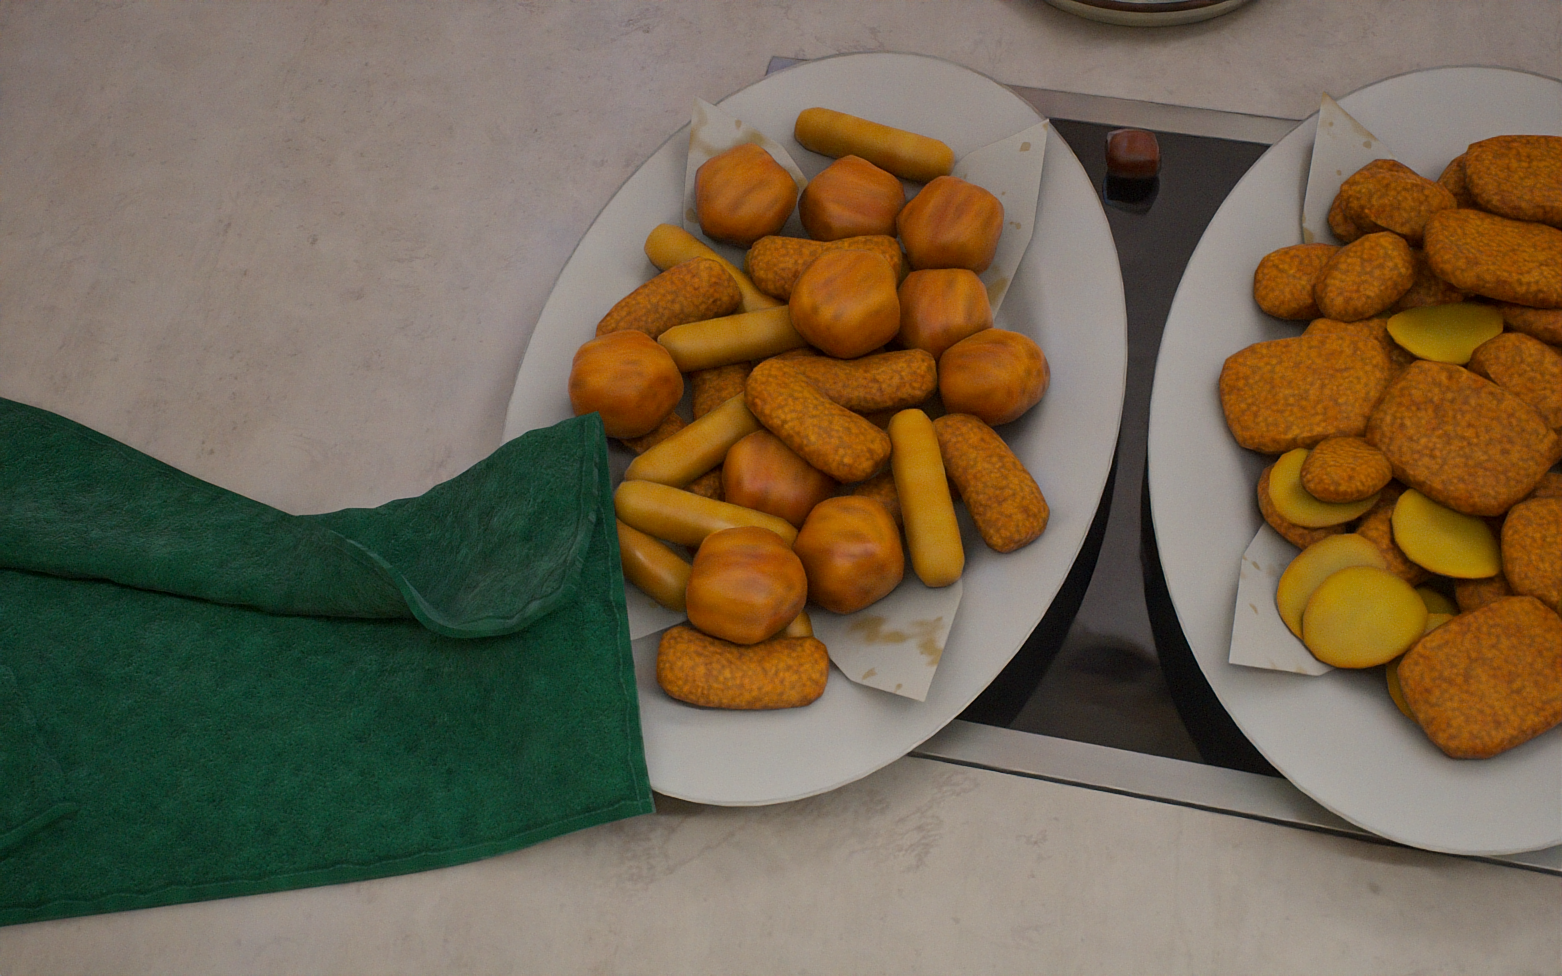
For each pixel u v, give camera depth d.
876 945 0.878
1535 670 0.880
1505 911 0.867
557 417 1.008
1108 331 1.012
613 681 0.906
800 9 1.190
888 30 1.176
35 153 1.171
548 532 0.936
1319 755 0.881
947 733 0.929
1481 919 0.866
